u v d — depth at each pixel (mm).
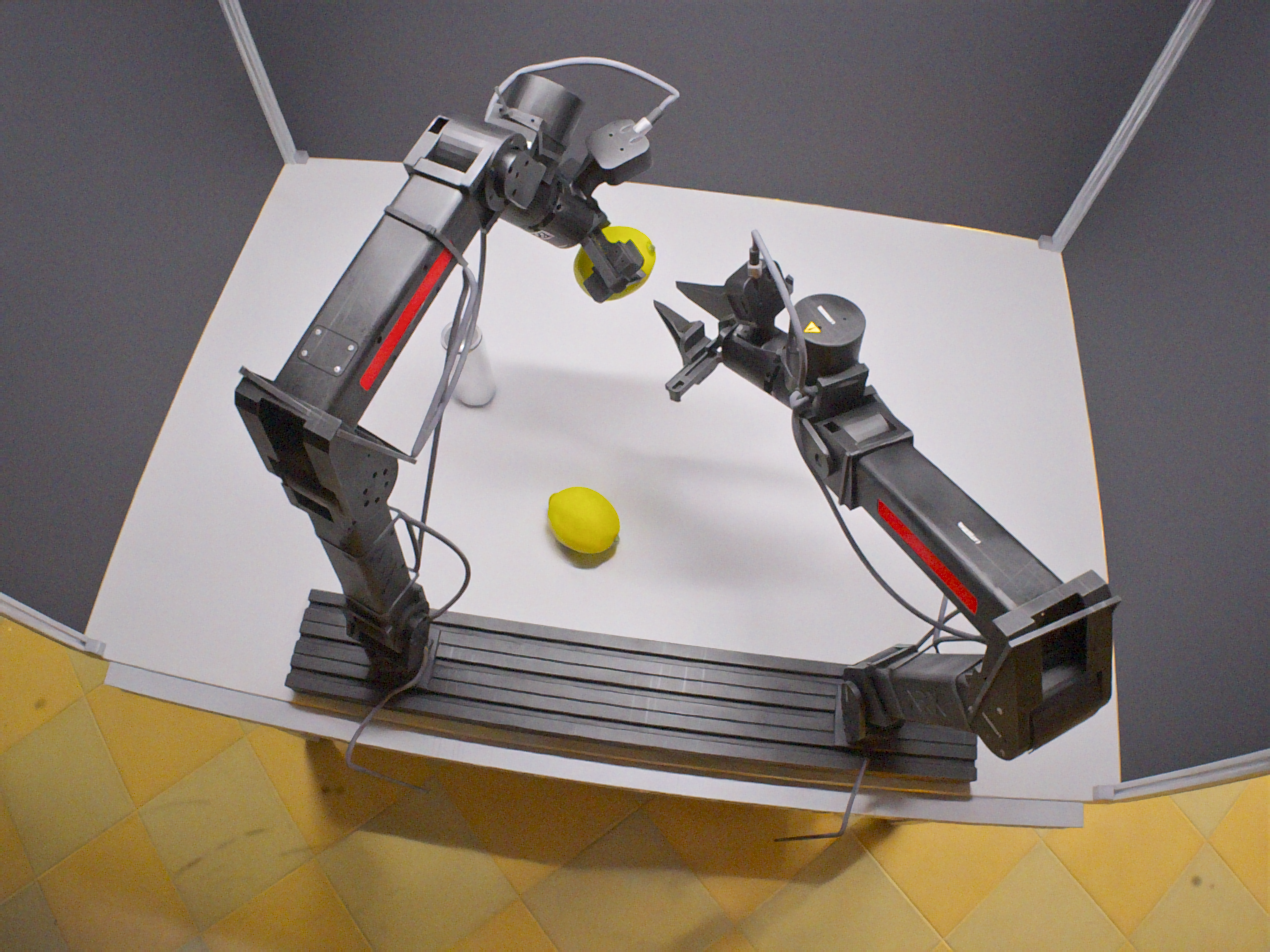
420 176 556
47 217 774
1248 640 692
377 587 691
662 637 950
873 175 1189
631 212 1246
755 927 1492
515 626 911
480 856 1543
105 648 919
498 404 1086
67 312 835
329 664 884
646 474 1045
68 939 1405
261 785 1586
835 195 1238
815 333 633
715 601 971
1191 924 1467
